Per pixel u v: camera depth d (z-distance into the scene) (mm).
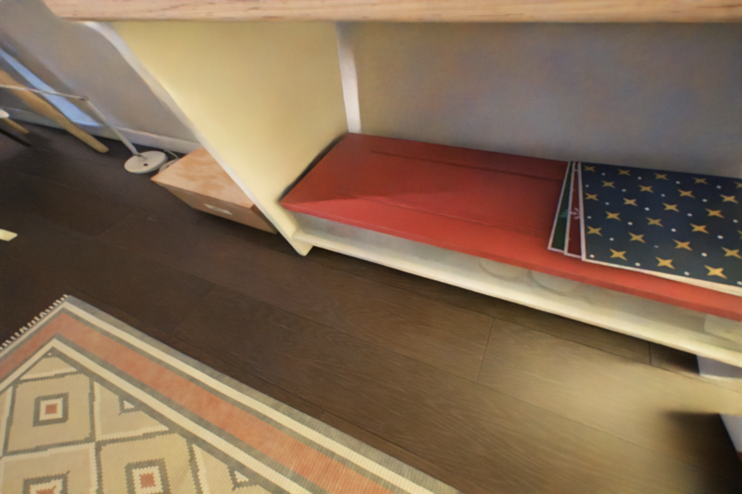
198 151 707
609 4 81
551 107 388
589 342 475
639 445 386
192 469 410
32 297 644
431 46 368
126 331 561
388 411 438
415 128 511
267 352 514
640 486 360
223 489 392
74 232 775
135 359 523
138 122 902
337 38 403
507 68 361
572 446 391
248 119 307
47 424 466
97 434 450
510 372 457
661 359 449
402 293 565
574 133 412
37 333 577
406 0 97
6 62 834
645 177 348
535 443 397
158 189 867
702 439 383
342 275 605
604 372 445
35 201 886
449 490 371
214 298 598
